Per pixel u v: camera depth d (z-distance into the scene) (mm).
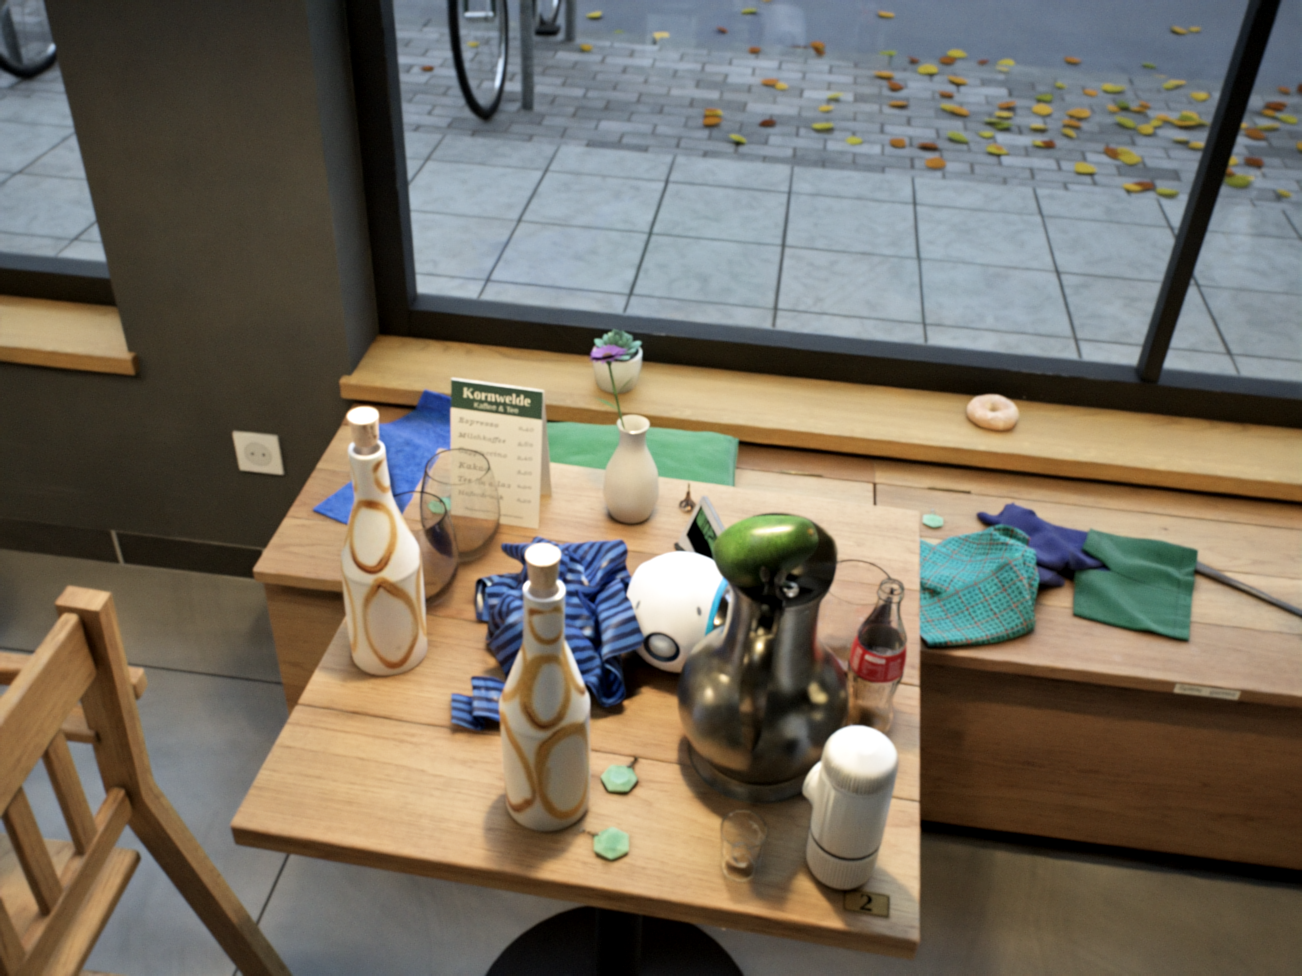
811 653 1087
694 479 1873
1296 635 1791
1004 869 1990
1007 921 1913
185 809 2019
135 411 2257
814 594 1029
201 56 1850
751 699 998
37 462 2360
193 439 2278
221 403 2221
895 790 1160
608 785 1143
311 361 2143
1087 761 1851
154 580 2460
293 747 1172
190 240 2035
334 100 1933
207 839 1974
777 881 1074
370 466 1125
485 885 1086
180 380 2204
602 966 1609
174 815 1317
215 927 1433
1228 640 1776
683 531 1425
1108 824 1924
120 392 2237
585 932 1846
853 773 981
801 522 995
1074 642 1760
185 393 2219
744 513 1491
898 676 1167
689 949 1831
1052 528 1958
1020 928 1904
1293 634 1796
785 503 1510
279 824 1100
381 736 1187
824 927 1041
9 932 1067
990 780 1902
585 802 1116
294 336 2118
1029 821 1943
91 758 2096
